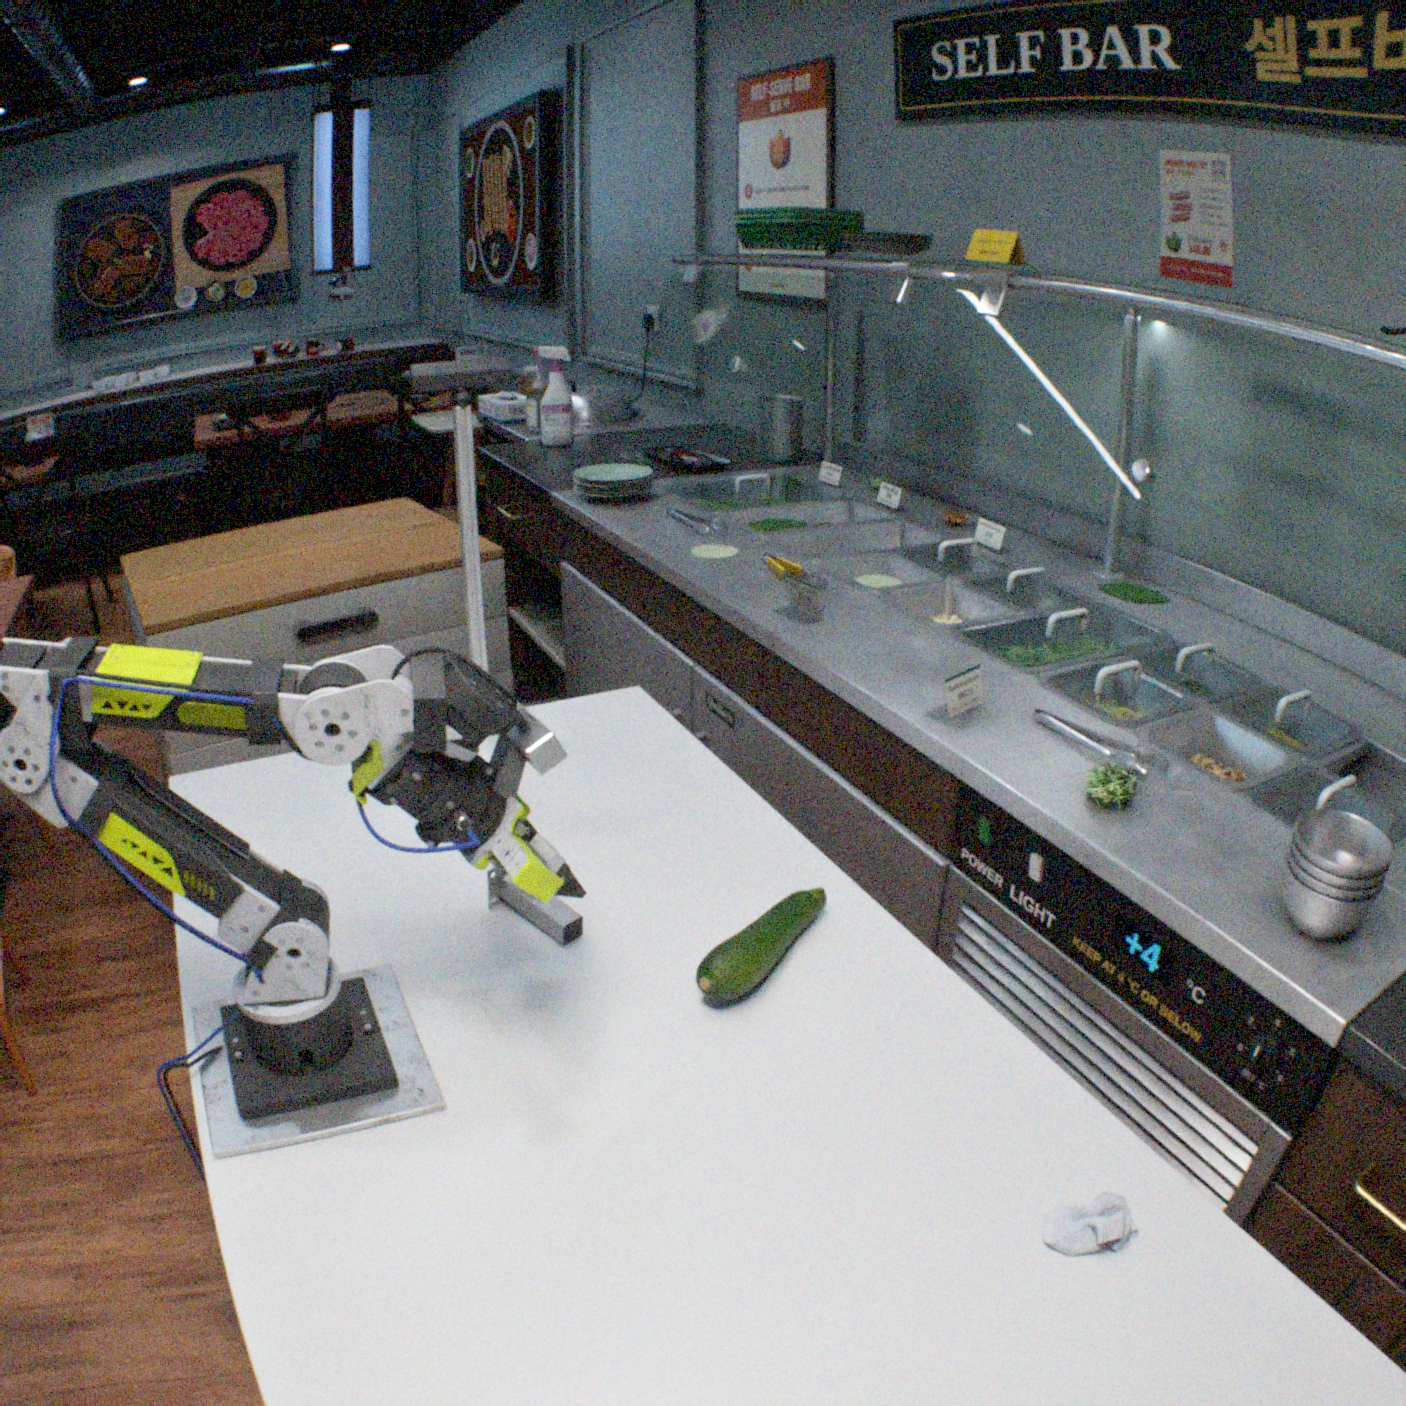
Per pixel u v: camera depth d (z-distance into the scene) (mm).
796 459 2531
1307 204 1206
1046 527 1921
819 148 2300
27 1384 1042
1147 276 1565
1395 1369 480
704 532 1899
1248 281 1372
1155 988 915
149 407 5115
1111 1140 757
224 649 1901
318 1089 789
